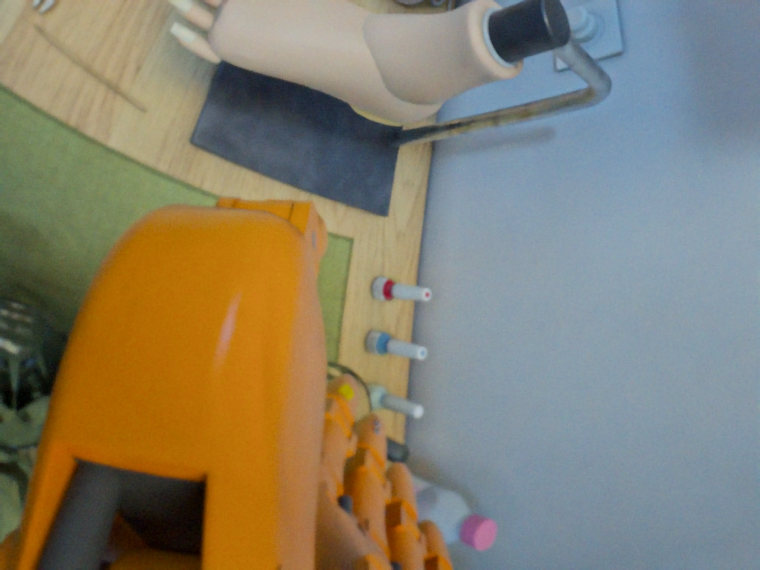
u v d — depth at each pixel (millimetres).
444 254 439
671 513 180
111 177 209
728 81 390
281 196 335
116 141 223
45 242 147
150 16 278
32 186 153
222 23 233
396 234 433
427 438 303
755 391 221
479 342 354
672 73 429
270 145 336
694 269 307
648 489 202
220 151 291
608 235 364
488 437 284
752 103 364
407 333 383
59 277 145
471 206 461
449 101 580
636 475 214
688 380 251
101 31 236
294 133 363
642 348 285
